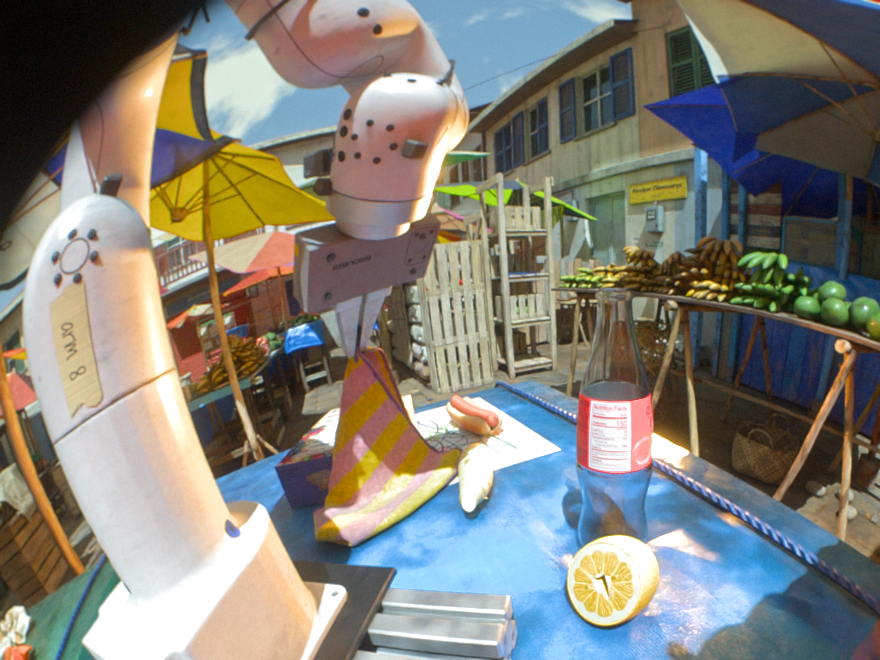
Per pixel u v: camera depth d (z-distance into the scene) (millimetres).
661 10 1640
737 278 1585
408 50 108
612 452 269
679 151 2974
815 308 1236
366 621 222
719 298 1532
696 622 276
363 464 387
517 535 365
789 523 369
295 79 76
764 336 2164
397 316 3909
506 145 5449
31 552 956
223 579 141
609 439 264
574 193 4715
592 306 5118
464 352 3356
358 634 213
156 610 118
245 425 1820
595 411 258
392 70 121
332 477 378
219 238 1560
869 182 1628
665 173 3358
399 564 335
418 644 225
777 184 2200
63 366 50
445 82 137
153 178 403
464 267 2910
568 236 5304
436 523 385
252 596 153
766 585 302
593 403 257
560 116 3951
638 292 1904
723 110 1444
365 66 94
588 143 3945
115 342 70
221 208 1277
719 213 3146
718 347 3562
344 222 188
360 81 122
